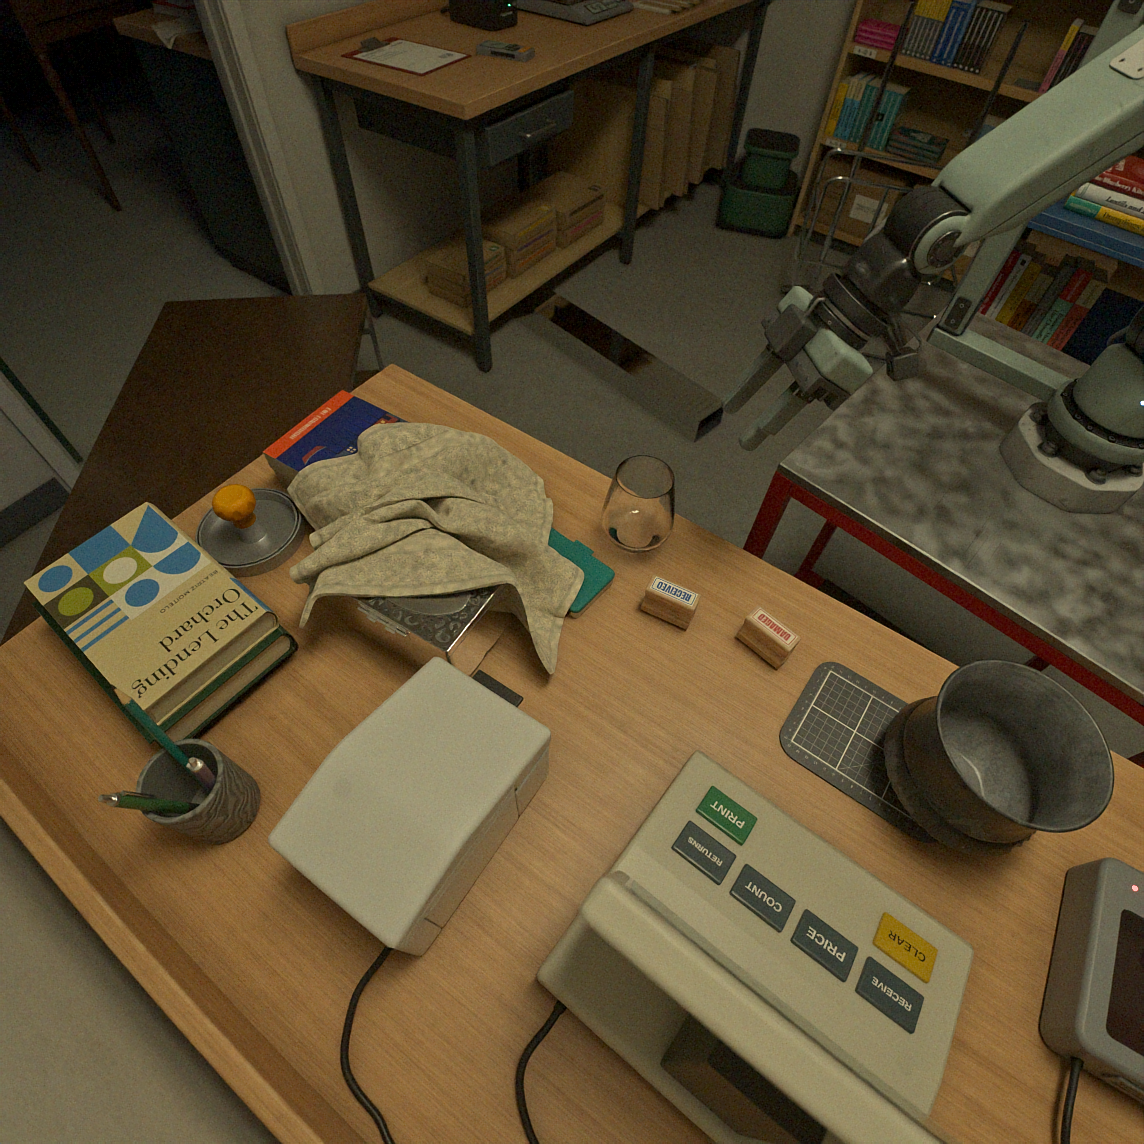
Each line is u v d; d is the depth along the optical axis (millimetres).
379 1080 469
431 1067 475
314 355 1685
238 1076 412
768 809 576
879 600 1827
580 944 486
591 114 2607
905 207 483
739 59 2667
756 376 619
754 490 2058
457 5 1951
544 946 526
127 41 4027
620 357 2273
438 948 522
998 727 609
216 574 622
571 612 705
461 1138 451
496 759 494
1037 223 1275
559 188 2581
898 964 497
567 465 848
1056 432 782
